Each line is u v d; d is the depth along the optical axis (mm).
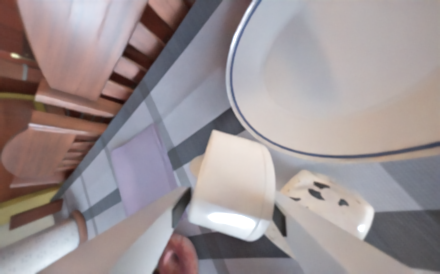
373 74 112
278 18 139
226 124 187
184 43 212
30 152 442
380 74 111
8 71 830
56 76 273
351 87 118
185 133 228
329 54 123
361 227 110
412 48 104
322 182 120
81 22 217
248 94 158
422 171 110
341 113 122
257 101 154
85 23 218
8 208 726
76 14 209
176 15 240
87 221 499
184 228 247
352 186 127
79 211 526
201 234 227
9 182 736
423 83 103
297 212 56
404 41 105
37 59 245
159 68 246
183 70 218
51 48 236
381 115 110
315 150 127
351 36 117
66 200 608
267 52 148
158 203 66
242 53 156
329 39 123
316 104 130
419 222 114
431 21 101
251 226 63
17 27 714
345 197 113
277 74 144
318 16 126
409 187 113
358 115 117
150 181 285
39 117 342
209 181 64
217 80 188
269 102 150
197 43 200
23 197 727
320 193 120
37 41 226
